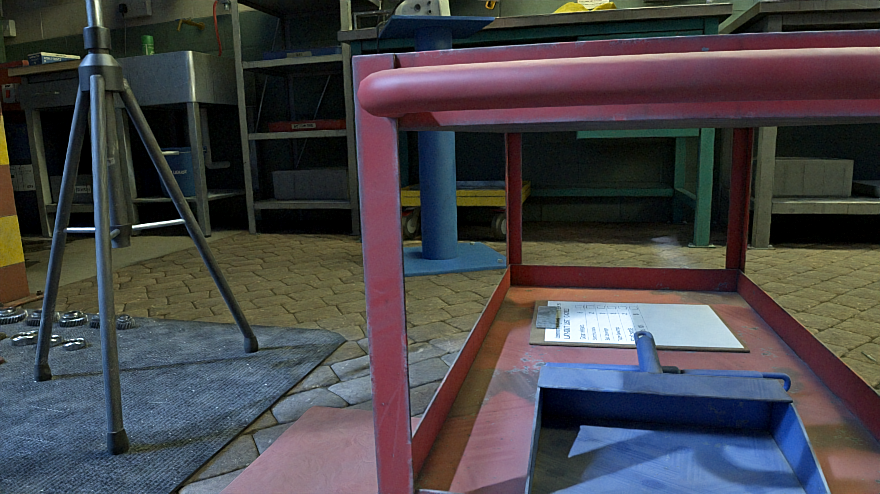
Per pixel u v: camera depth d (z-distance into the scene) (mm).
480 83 284
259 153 3186
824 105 310
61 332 1342
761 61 252
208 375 1073
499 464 533
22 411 927
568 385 557
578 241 2360
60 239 985
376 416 417
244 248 2427
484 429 600
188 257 2266
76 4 3373
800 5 1853
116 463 769
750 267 1807
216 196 2811
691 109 328
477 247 2224
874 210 1953
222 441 829
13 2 3492
